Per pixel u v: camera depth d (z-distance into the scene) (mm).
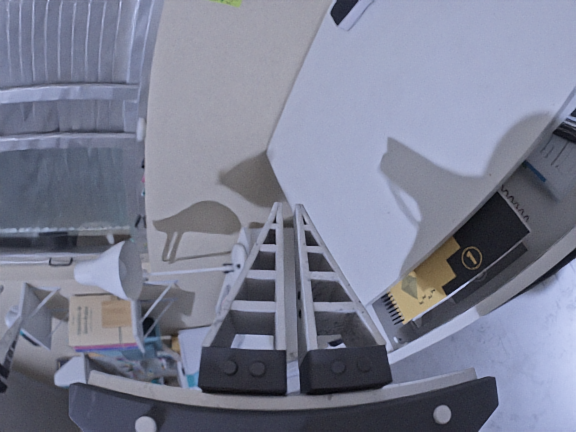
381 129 321
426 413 55
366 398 69
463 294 297
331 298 104
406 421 54
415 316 312
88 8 303
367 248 352
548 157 195
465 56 204
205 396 65
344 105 381
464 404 57
